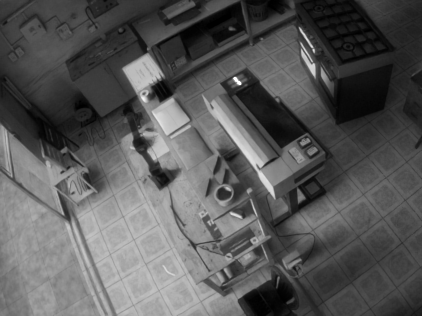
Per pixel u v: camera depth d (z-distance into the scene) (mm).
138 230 3598
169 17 3713
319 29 3191
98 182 3963
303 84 4065
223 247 2470
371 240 3126
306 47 3691
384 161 3451
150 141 3001
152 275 3353
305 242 3241
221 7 3764
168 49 3961
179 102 2234
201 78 4388
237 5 4608
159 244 3488
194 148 2044
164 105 2223
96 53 3788
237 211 2080
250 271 3023
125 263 3456
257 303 2646
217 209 1857
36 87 3873
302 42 3764
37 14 3182
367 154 3521
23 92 3801
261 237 2450
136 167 2907
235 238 2484
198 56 4291
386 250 3054
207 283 2615
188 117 2165
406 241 3049
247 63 4368
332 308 2921
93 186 3852
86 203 3866
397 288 2876
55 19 3372
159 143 2973
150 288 3295
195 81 4383
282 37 4485
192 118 2156
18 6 2959
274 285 2660
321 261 3133
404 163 3399
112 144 4176
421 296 2788
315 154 2512
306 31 3348
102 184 3940
